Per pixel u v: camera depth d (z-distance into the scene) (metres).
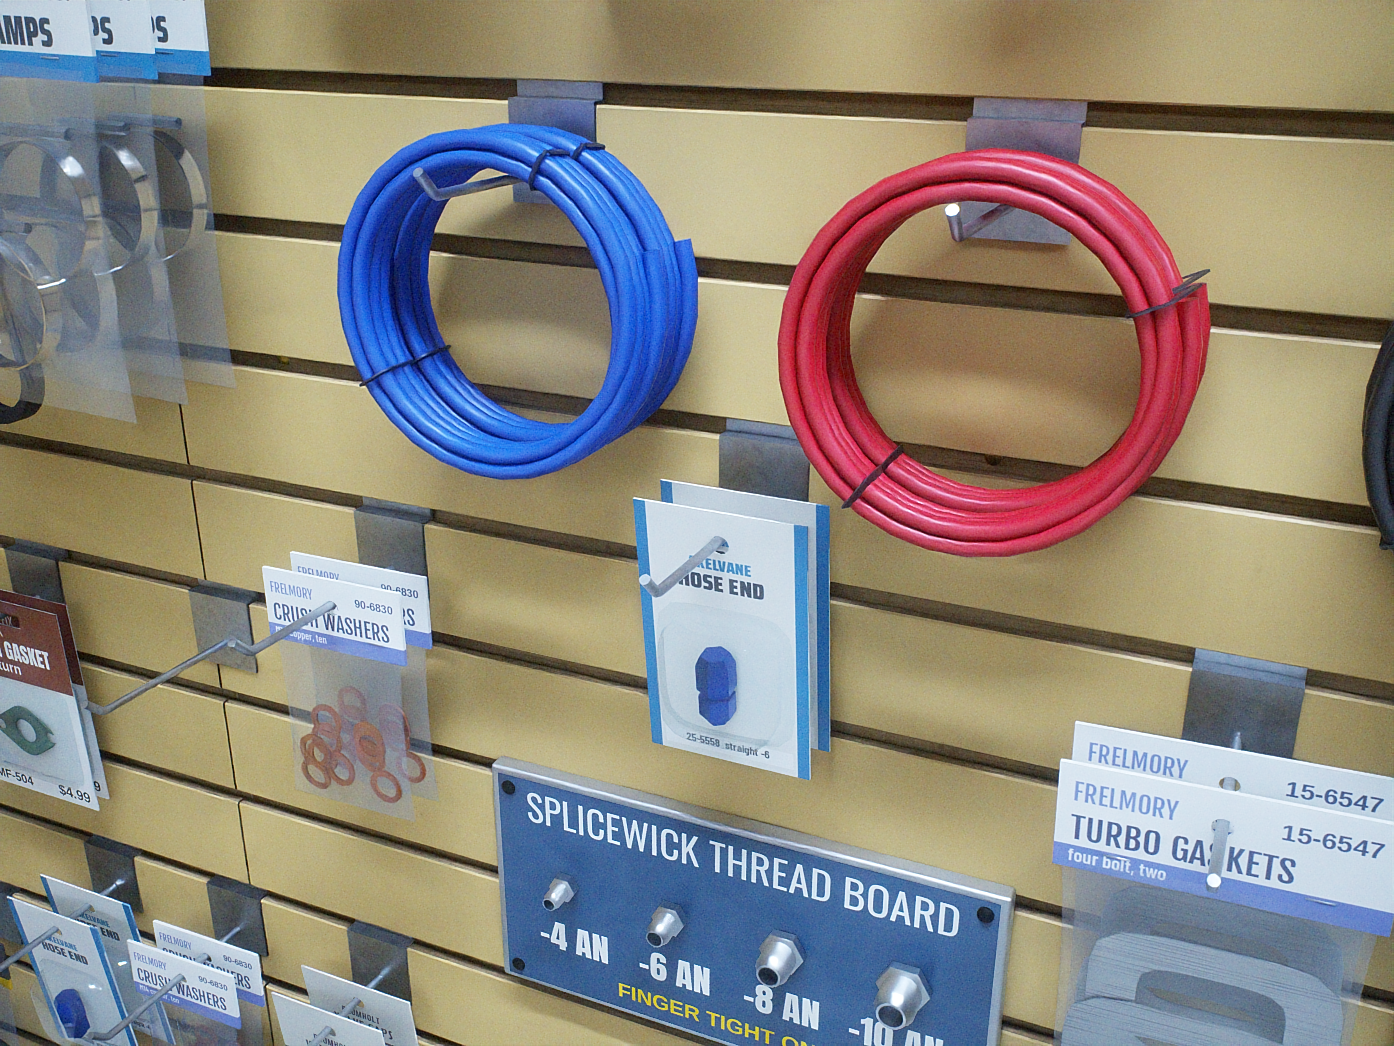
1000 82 0.558
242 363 0.797
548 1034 0.868
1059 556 0.618
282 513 0.808
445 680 0.800
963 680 0.659
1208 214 0.543
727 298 0.641
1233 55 0.520
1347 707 0.587
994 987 0.698
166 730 0.921
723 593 0.637
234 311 0.769
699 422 0.685
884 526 0.566
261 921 0.946
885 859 0.707
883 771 0.696
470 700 0.797
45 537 0.904
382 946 0.902
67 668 0.892
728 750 0.681
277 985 0.974
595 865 0.783
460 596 0.773
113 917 0.977
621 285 0.580
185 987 0.916
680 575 0.584
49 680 0.904
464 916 0.863
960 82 0.565
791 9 0.583
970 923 0.690
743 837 0.732
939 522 0.557
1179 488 0.598
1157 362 0.502
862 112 0.598
